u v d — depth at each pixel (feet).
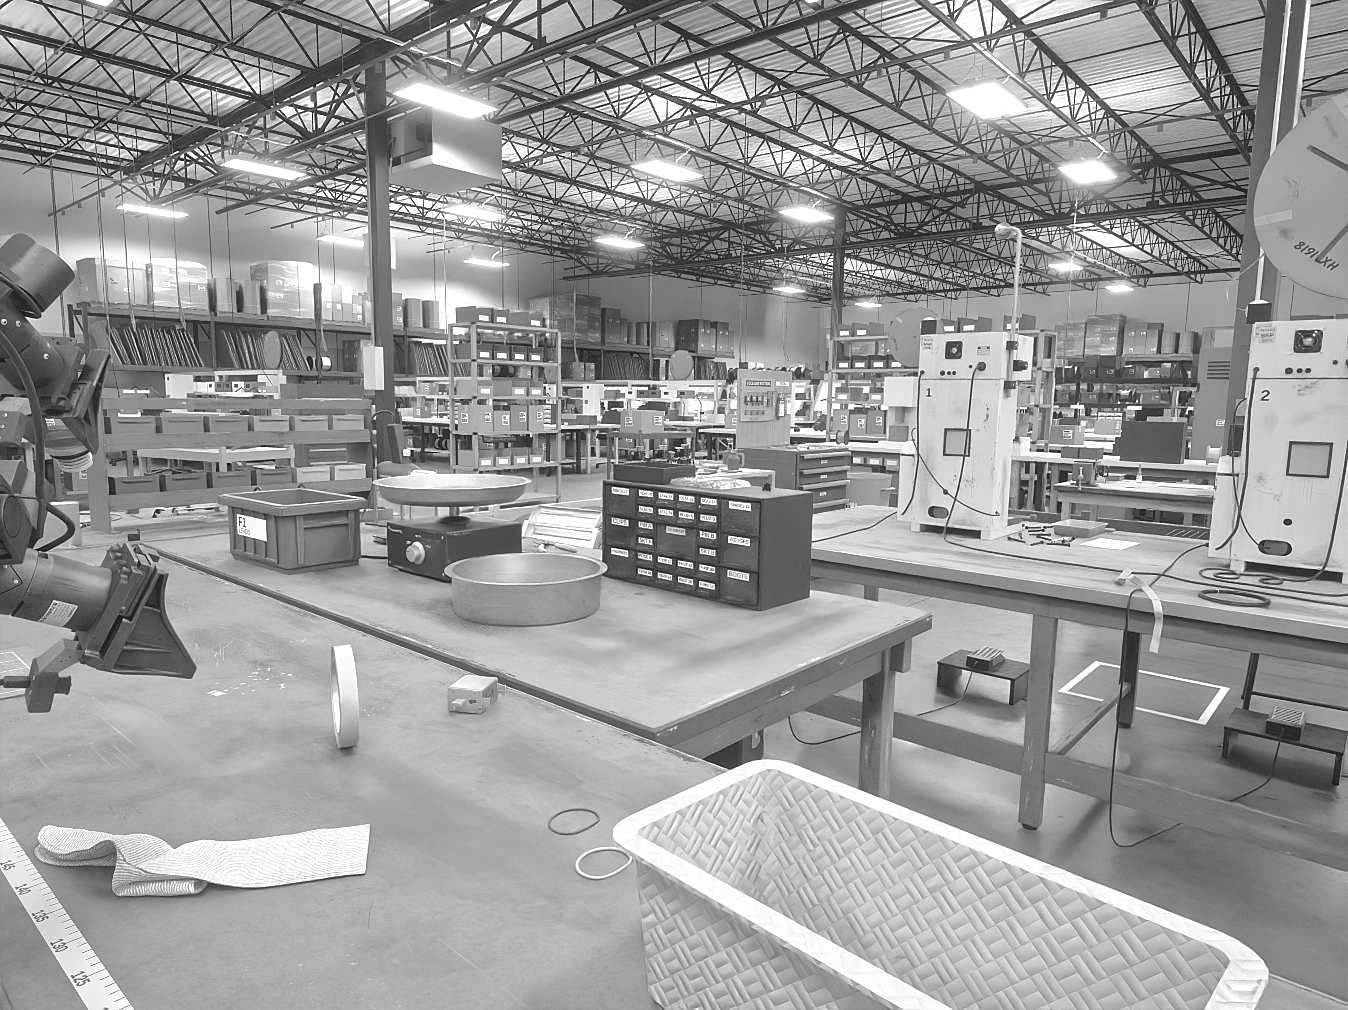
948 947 1.736
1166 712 11.482
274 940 1.962
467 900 2.128
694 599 5.321
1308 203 8.096
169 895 2.113
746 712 3.702
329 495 6.441
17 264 2.887
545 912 2.084
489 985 1.824
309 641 4.308
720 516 5.187
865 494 20.931
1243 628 6.941
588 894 2.162
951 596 8.569
